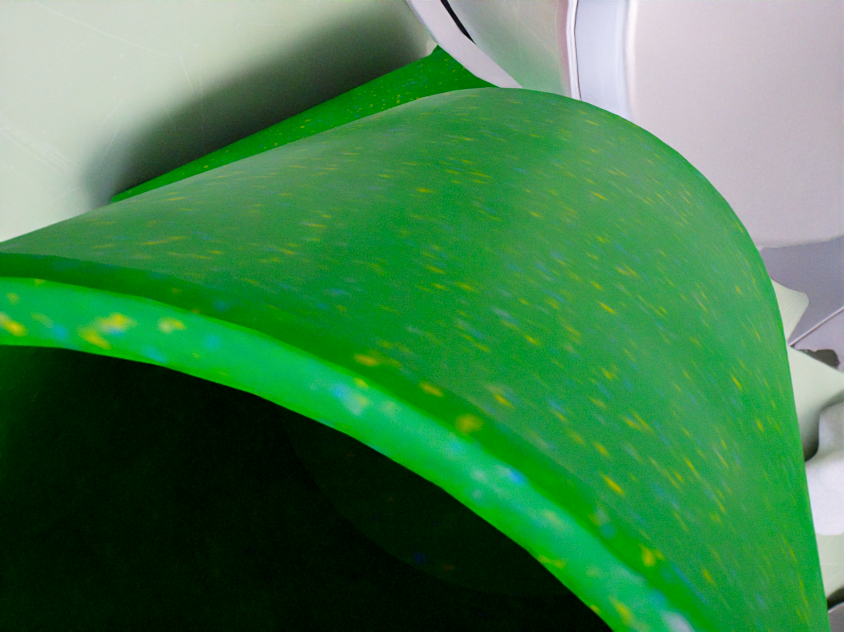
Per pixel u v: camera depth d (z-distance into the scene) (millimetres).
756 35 389
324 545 200
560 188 151
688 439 119
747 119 399
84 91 558
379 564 202
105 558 176
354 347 92
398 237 122
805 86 403
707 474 117
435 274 117
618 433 109
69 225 121
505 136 163
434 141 155
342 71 604
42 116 554
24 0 535
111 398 176
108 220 120
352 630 194
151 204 126
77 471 173
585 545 91
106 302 93
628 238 148
